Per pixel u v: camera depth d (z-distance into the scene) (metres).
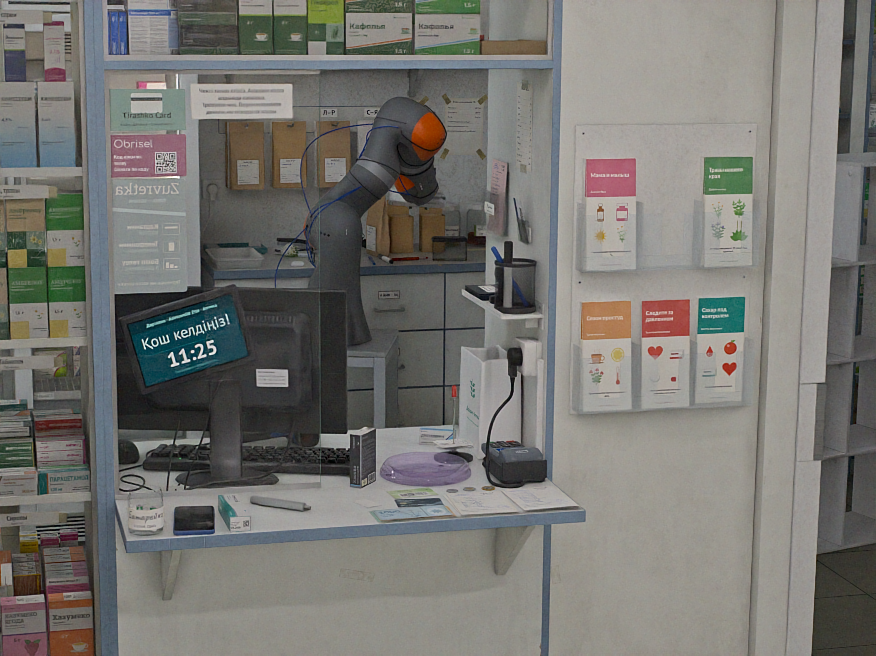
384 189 5.656
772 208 3.477
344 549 3.406
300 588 3.399
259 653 3.402
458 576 3.475
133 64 3.143
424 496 3.330
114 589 3.308
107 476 3.266
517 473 3.411
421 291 6.154
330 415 3.405
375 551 3.423
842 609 5.390
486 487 3.387
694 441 3.549
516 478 3.413
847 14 6.633
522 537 3.316
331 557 3.403
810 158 3.464
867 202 6.704
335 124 6.342
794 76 3.428
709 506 3.583
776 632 3.640
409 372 6.197
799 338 3.532
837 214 5.842
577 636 3.563
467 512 3.225
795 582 3.622
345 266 5.599
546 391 3.451
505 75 3.635
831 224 3.496
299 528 3.126
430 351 6.202
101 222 3.179
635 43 3.367
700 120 3.428
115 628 3.322
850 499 6.560
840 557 5.886
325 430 3.414
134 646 3.338
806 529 3.606
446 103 6.574
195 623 3.359
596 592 3.556
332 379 3.387
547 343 3.434
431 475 3.474
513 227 3.621
